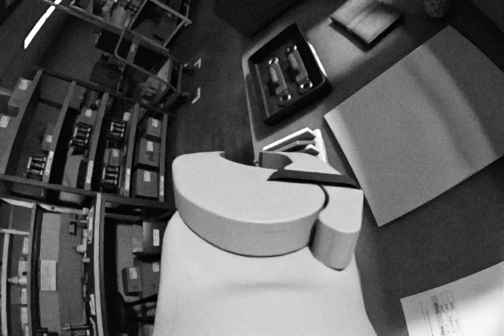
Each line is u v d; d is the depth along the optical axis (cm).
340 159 28.9
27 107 133.8
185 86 255.3
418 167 20.7
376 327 20.5
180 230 6.6
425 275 18.5
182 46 304.6
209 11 269.8
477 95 16.4
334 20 31.7
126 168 185.2
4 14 149.4
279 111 34.3
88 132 182.5
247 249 5.5
